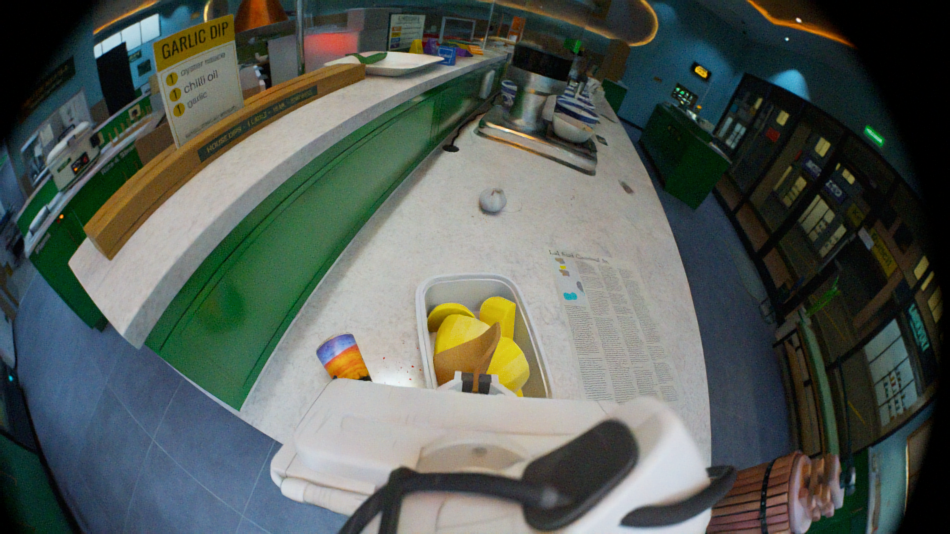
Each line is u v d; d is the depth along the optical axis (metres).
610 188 0.690
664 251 0.582
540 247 0.493
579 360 0.385
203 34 0.109
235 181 0.188
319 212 0.318
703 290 1.909
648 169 3.127
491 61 0.698
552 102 1.132
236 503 0.792
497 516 0.062
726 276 2.157
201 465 0.823
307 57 0.603
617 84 3.274
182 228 0.155
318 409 0.149
